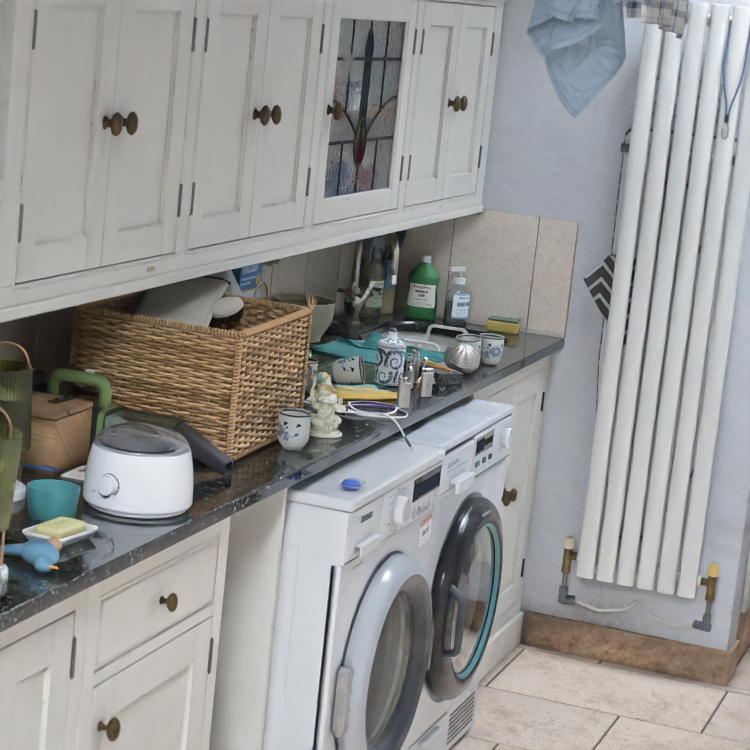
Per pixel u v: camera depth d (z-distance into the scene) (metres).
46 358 4.283
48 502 3.452
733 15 5.550
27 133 3.402
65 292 3.617
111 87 3.660
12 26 3.312
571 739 5.351
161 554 3.548
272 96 4.362
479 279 5.993
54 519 3.373
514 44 5.874
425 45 5.261
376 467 4.355
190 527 3.559
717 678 5.914
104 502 3.534
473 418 4.955
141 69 3.783
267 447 4.172
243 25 4.187
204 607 3.779
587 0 3.621
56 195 3.551
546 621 6.062
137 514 3.529
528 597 6.085
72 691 3.300
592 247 5.879
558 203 5.895
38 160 3.452
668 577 5.814
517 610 6.059
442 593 4.739
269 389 4.144
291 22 4.424
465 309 5.961
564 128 5.860
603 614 6.016
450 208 5.682
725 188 5.619
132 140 3.794
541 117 5.877
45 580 3.137
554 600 6.059
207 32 3.994
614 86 5.796
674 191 5.662
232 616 4.141
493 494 5.135
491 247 5.968
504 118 5.914
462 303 5.947
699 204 5.646
